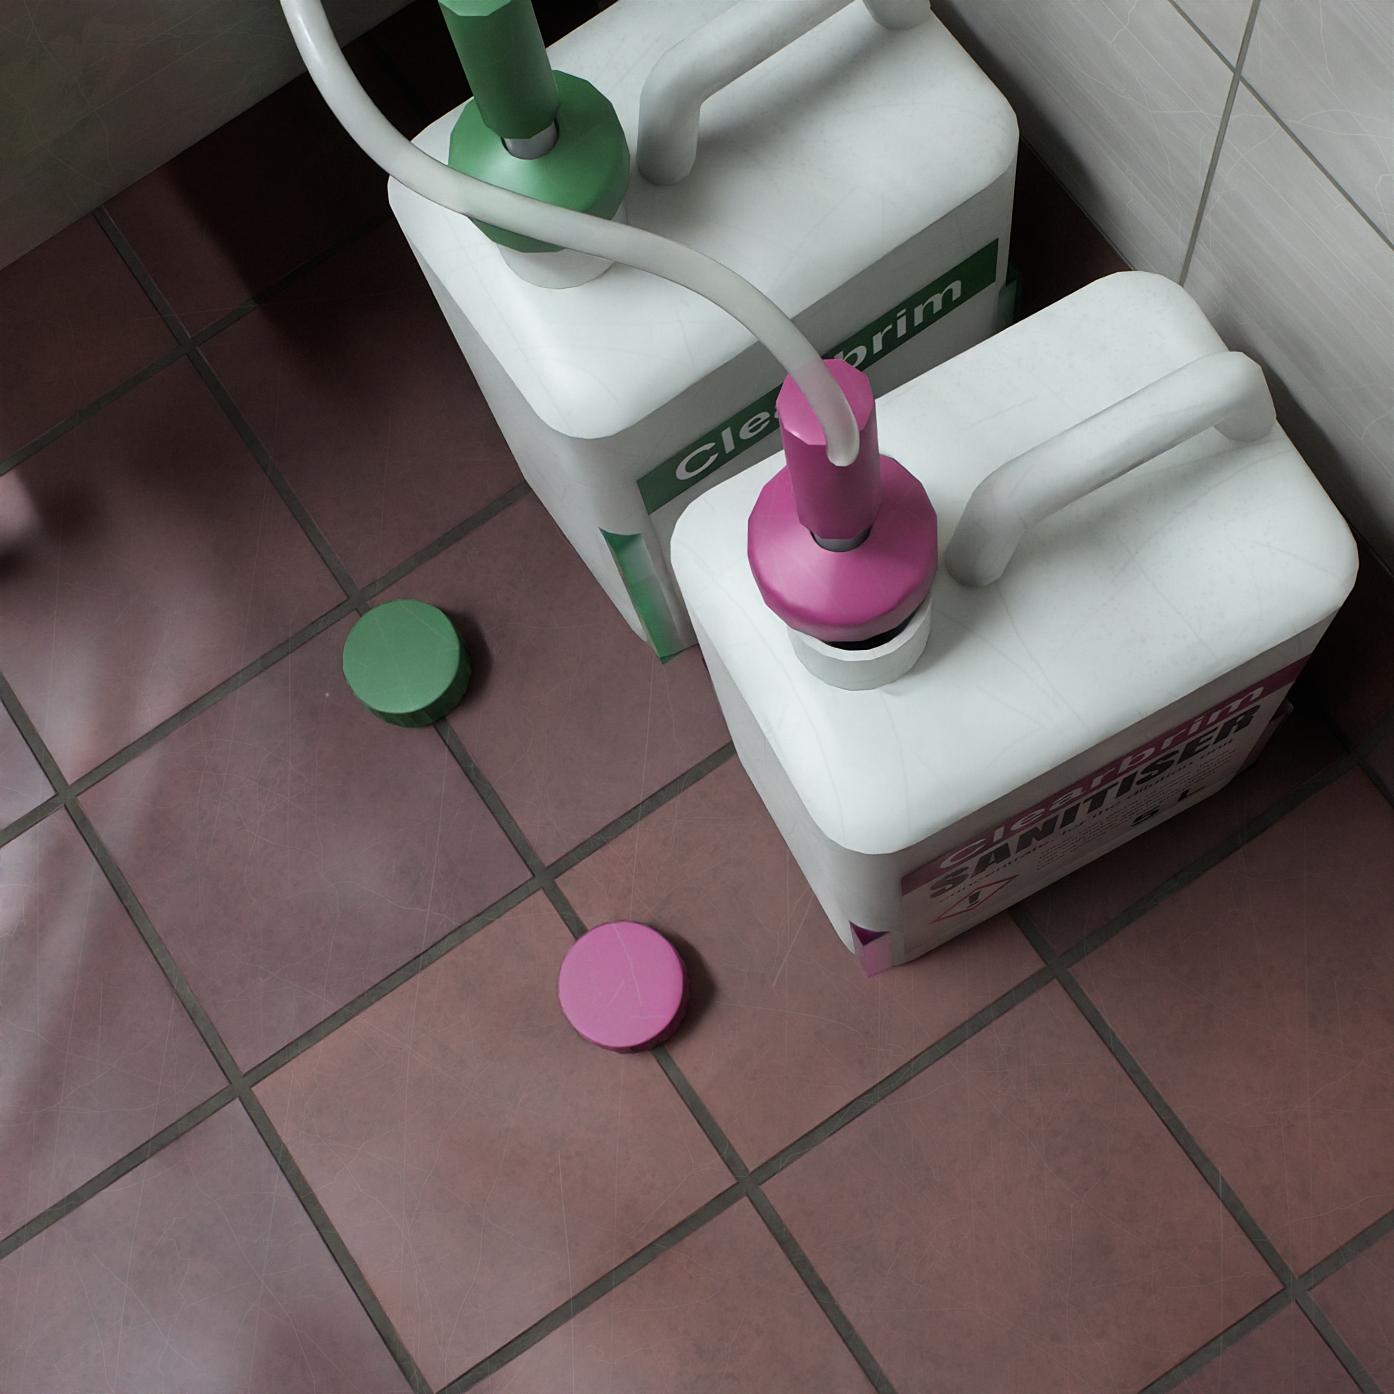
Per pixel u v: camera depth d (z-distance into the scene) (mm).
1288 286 636
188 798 881
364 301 934
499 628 887
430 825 867
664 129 631
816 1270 804
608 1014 817
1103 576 608
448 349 924
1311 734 839
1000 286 743
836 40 664
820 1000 831
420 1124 835
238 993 857
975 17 725
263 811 876
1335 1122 799
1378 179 550
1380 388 622
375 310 933
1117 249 738
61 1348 827
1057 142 728
